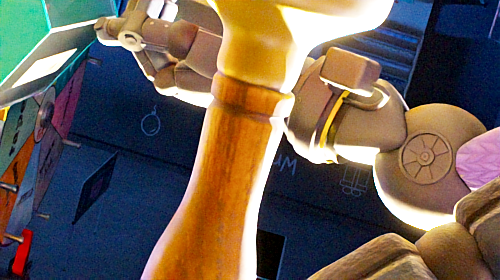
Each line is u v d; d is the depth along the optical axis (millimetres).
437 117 560
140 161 8975
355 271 142
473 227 142
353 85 513
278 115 209
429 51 8596
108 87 8894
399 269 140
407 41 8568
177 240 213
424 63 8617
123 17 631
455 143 550
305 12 191
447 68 8606
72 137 8996
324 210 8883
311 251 7760
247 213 213
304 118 583
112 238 6708
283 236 7911
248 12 197
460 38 8554
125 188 7994
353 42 8611
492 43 8536
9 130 1138
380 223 8873
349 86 515
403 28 8554
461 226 144
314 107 580
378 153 576
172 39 597
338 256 7834
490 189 144
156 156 8955
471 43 8553
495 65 8564
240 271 214
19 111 1156
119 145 8969
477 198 144
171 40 597
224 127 208
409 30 8552
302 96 586
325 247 7981
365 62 512
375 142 561
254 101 206
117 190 7872
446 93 8640
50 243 6255
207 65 597
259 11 195
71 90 1390
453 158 547
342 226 8787
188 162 8938
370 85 520
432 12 8541
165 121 8898
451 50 8578
